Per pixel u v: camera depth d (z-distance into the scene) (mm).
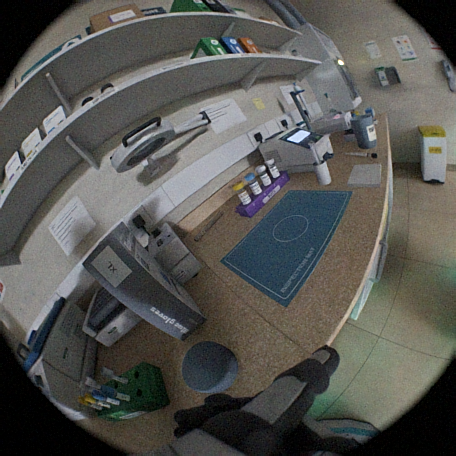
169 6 345
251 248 350
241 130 736
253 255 327
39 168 185
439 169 598
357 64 867
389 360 280
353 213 257
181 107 568
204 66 375
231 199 693
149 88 329
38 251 282
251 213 465
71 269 380
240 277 296
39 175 200
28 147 140
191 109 592
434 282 350
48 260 312
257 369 131
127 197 509
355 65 895
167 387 132
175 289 245
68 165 319
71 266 381
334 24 637
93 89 338
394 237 813
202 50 373
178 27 313
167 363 177
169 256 324
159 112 523
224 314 236
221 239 457
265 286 245
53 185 305
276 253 296
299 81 953
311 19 741
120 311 269
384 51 500
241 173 736
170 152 578
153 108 476
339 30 667
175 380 143
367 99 1090
